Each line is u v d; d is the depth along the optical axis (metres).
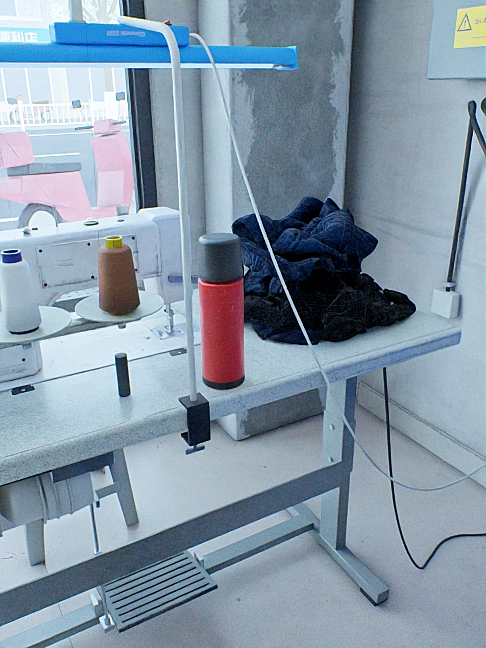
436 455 2.102
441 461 2.068
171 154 1.904
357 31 2.039
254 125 1.798
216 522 1.343
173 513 1.835
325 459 1.564
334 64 1.869
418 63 1.836
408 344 1.183
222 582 1.577
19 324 0.808
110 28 0.894
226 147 1.800
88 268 1.059
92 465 0.929
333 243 1.222
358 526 1.770
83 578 1.204
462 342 1.906
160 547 1.282
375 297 1.252
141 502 1.886
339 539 1.610
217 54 0.985
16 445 0.863
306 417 2.338
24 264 0.796
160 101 1.830
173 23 1.772
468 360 1.899
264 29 1.713
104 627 1.299
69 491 0.953
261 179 1.873
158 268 1.131
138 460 2.099
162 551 1.289
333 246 1.225
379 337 1.211
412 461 2.070
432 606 1.495
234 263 0.933
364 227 2.211
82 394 1.003
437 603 1.504
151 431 0.935
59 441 0.872
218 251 0.917
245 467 2.051
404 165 1.972
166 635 1.427
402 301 1.323
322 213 1.391
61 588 1.185
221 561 1.555
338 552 1.612
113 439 0.904
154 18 1.740
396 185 2.023
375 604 1.494
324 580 1.579
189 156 1.938
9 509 0.929
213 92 1.802
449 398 2.006
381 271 2.178
